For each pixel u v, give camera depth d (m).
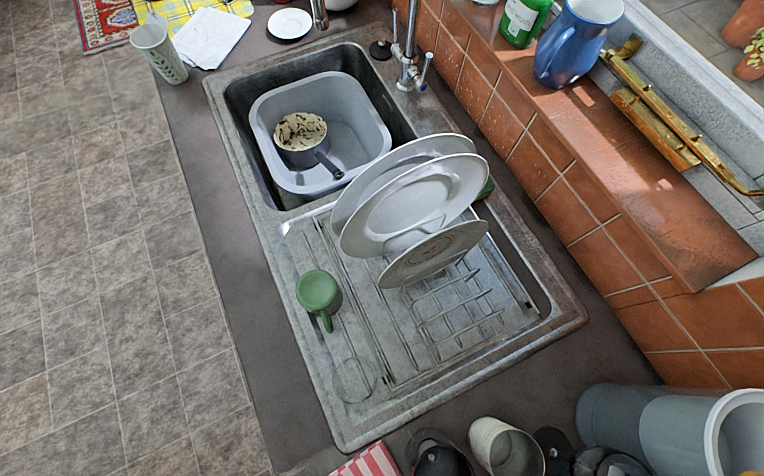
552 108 0.542
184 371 1.406
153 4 0.898
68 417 1.342
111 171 1.772
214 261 0.632
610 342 0.578
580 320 0.588
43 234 1.638
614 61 0.499
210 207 0.674
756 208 0.430
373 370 0.564
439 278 0.624
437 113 0.761
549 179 0.608
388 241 0.590
